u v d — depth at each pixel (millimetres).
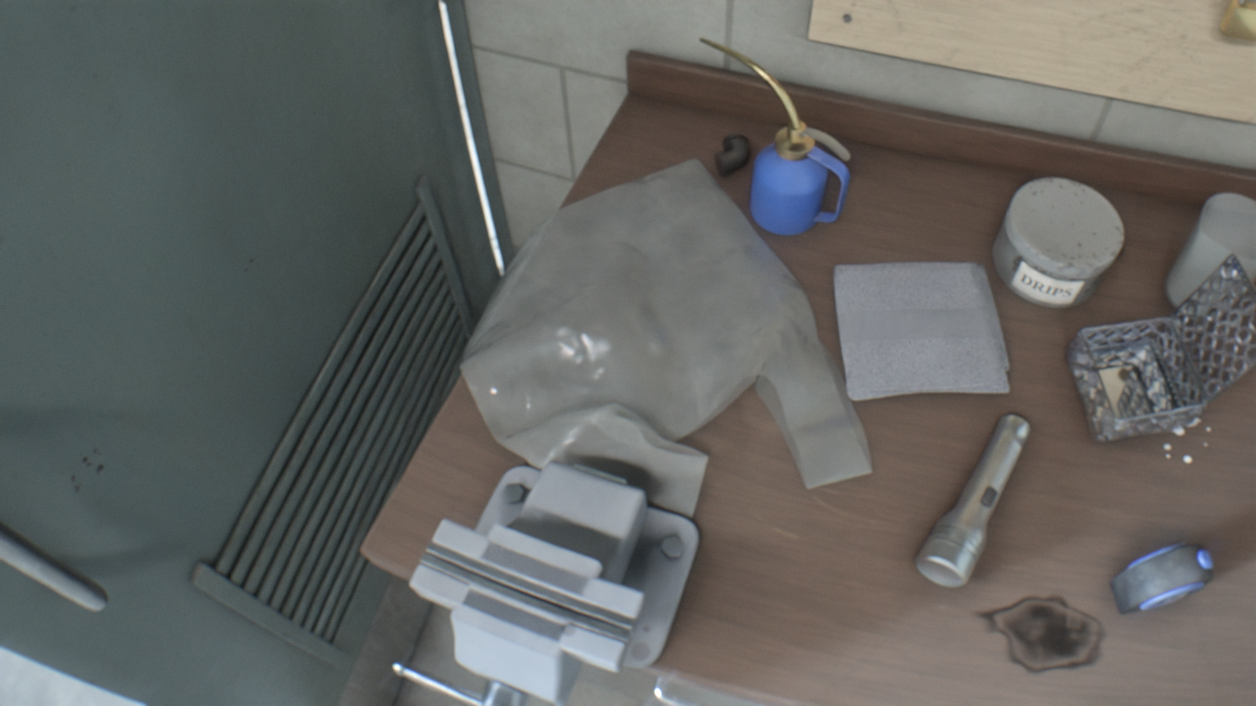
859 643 470
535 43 1033
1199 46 742
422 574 404
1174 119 819
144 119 527
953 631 474
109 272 489
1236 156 819
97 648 412
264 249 694
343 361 845
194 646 531
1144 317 719
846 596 503
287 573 697
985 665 448
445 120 1094
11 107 399
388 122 930
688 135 944
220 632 574
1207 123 809
